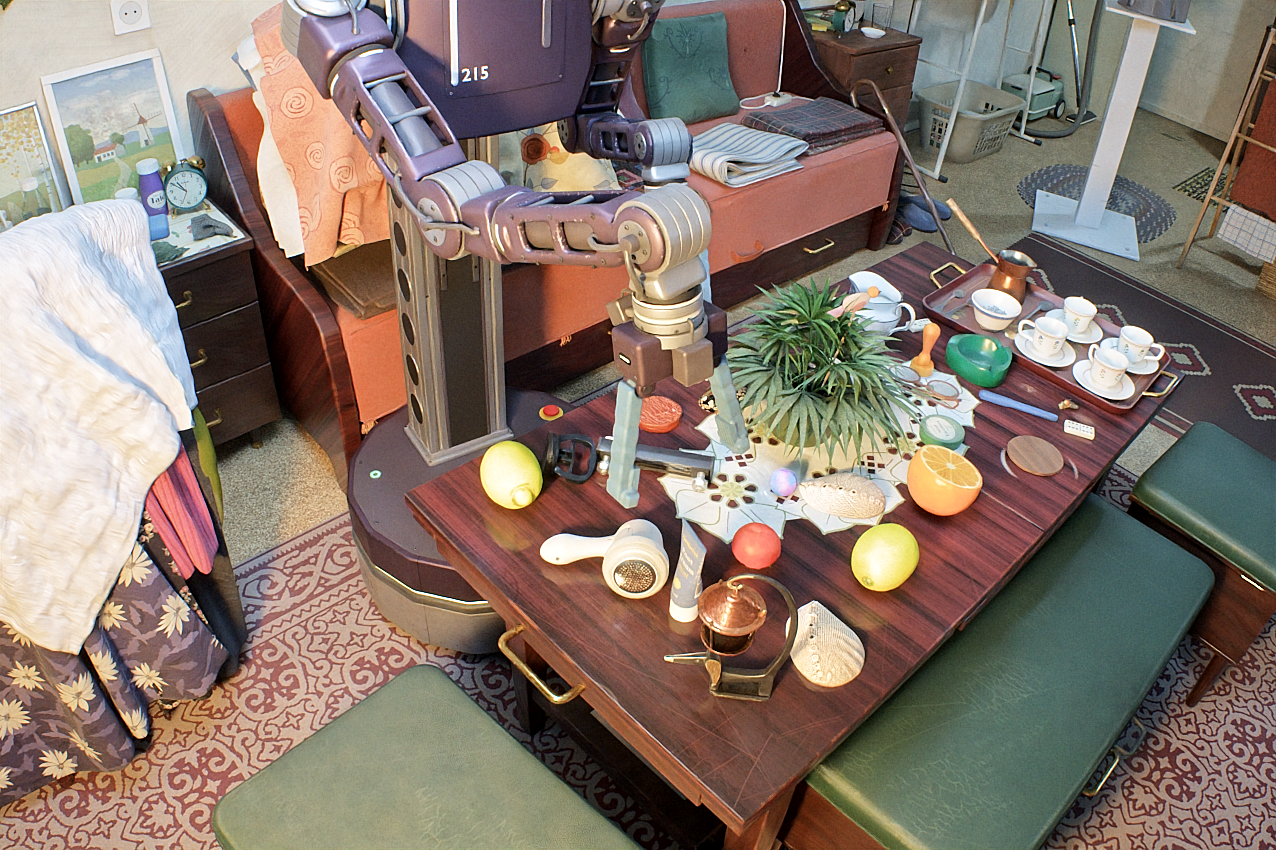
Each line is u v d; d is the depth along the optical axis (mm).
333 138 1541
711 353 824
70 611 1125
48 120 1697
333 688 1592
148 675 1314
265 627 1683
